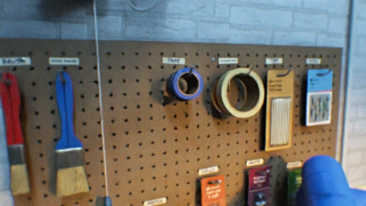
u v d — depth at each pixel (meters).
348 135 0.727
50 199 0.438
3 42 0.386
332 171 0.446
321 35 0.642
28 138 0.414
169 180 0.515
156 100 0.484
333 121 0.666
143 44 0.462
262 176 0.575
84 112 0.441
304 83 0.613
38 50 0.404
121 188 0.481
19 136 0.373
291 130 0.616
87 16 0.443
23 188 0.380
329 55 0.631
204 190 0.520
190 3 0.507
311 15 0.622
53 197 0.440
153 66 0.474
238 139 0.563
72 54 0.422
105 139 0.459
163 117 0.517
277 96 0.558
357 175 0.764
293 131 0.619
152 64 0.473
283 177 0.627
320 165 0.463
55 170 0.435
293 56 0.590
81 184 0.409
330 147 0.674
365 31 0.698
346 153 0.733
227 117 0.546
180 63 0.492
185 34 0.511
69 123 0.395
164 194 0.515
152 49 0.469
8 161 0.408
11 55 0.391
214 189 0.528
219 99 0.478
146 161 0.493
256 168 0.566
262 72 0.564
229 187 0.571
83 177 0.410
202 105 0.521
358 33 0.689
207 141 0.536
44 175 0.430
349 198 0.400
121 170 0.477
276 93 0.556
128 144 0.498
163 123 0.495
